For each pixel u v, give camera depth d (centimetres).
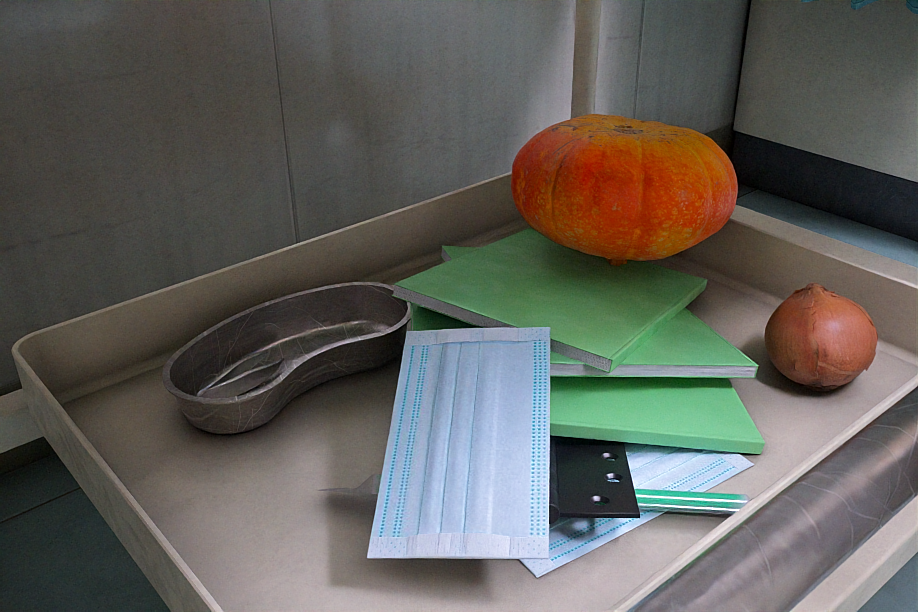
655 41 135.4
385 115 108.1
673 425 59.1
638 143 68.6
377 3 101.6
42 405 58.5
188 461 59.9
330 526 54.4
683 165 67.2
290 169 102.3
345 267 79.0
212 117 93.8
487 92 117.3
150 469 59.2
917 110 131.5
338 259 78.1
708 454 59.5
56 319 91.1
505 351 59.0
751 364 63.1
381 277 81.8
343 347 65.8
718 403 62.3
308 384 65.5
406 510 50.7
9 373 90.0
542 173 70.0
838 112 140.8
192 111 92.2
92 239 90.4
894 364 68.6
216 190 97.3
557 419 57.7
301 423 63.3
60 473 93.9
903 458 17.5
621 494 52.2
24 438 67.0
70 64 82.9
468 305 63.2
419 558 52.0
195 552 52.7
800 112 145.7
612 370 58.7
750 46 148.7
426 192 116.9
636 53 133.6
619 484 53.4
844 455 17.5
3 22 78.1
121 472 59.0
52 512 88.8
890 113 134.6
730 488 56.8
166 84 89.4
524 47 118.6
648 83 138.0
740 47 150.1
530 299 66.2
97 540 85.4
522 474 51.6
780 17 143.0
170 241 96.0
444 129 114.9
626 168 66.9
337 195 107.9
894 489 17.0
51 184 85.8
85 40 82.9
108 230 91.1
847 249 86.9
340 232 77.2
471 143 118.9
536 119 125.1
